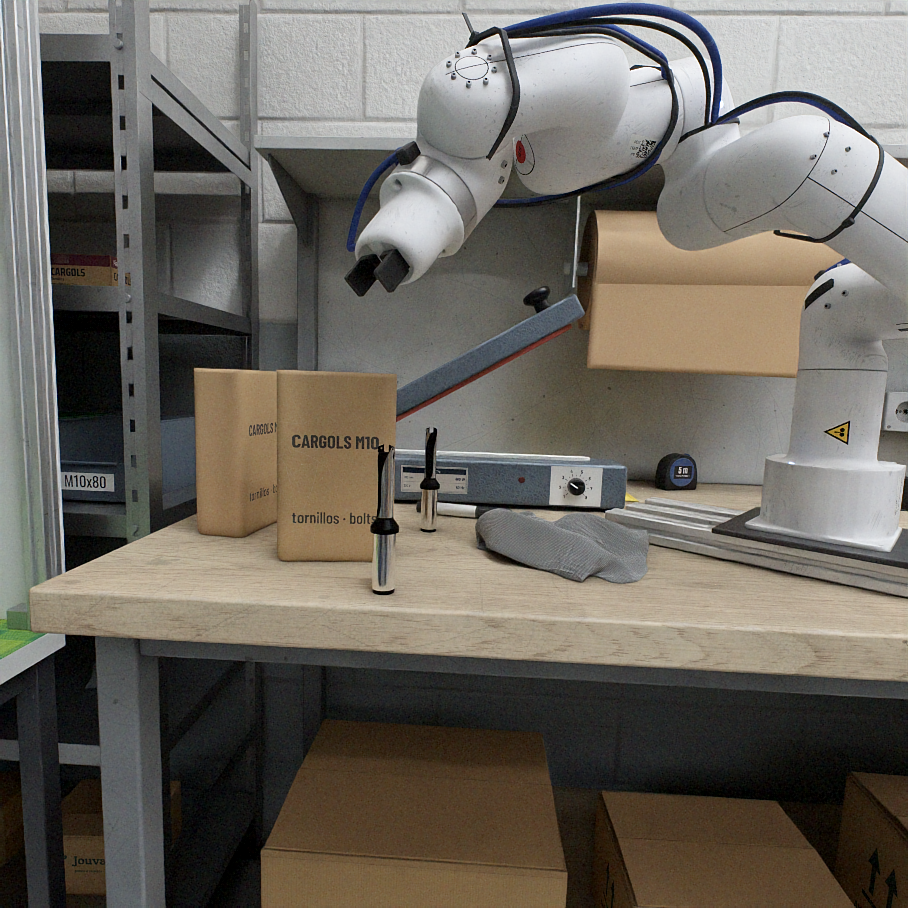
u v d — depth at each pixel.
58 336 1.257
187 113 0.890
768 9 1.108
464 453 0.901
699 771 1.301
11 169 0.700
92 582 0.508
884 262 0.463
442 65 0.414
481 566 0.591
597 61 0.427
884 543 0.571
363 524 0.586
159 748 0.589
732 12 1.114
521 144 0.494
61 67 0.846
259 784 1.322
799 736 1.282
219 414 0.650
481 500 0.873
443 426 1.200
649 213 0.956
